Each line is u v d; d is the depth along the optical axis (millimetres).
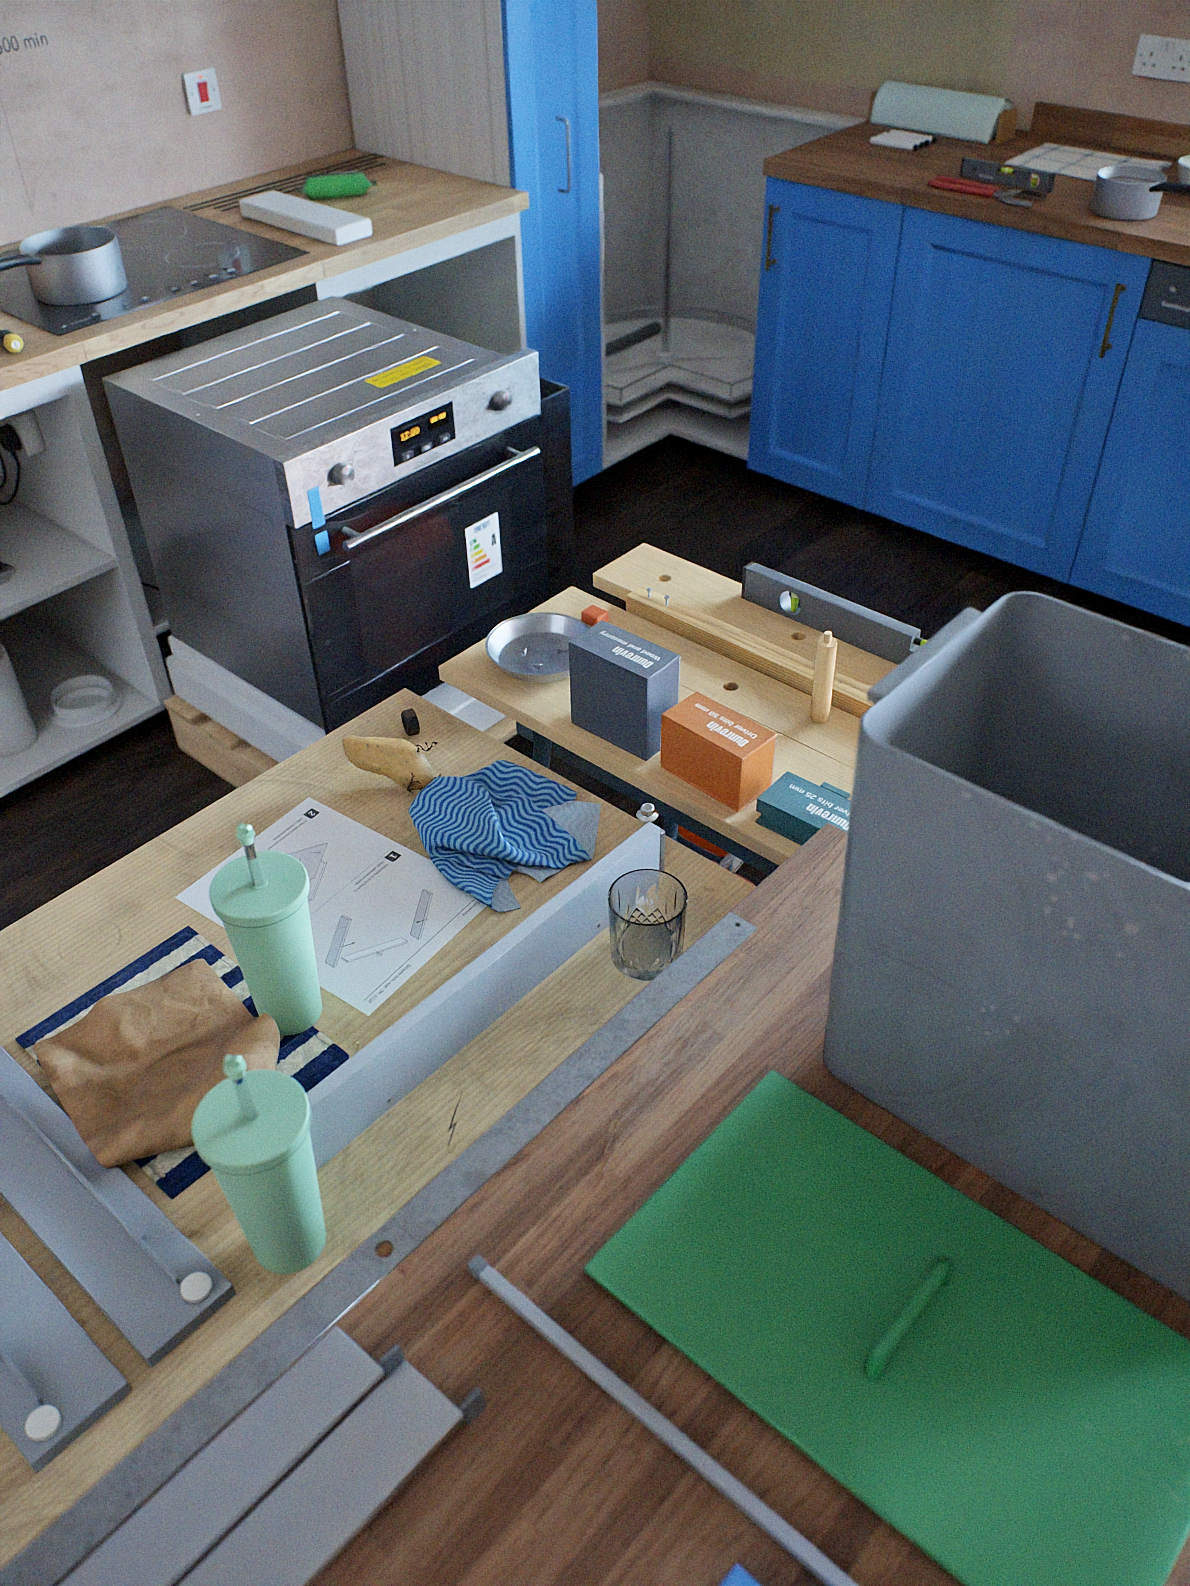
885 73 3520
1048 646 983
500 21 2819
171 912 1426
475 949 1375
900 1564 793
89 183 2866
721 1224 956
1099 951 799
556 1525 813
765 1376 869
